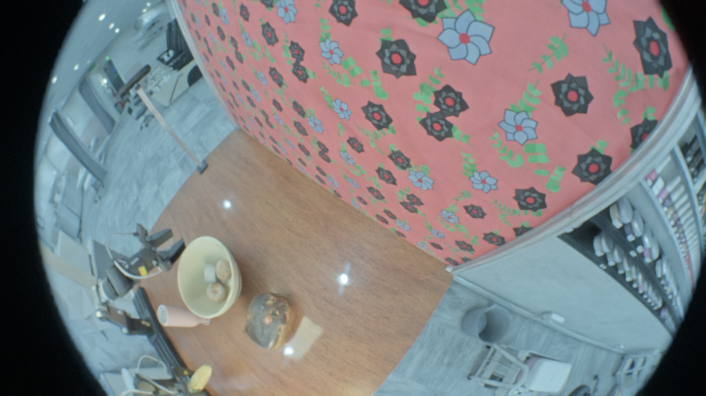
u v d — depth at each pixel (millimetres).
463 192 305
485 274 943
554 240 460
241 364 411
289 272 587
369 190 514
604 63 69
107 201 1510
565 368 450
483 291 1129
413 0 137
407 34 170
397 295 557
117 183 1691
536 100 140
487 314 1116
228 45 365
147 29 2083
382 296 556
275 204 703
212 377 355
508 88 152
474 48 144
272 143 731
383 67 220
